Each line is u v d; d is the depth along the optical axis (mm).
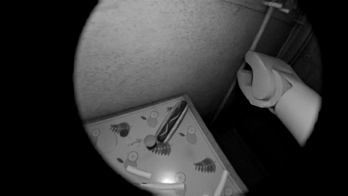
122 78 260
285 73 167
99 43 184
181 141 302
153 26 219
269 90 157
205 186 231
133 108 340
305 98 117
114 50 208
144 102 361
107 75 233
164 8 207
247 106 1071
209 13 265
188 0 219
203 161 275
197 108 624
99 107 275
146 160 246
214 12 270
